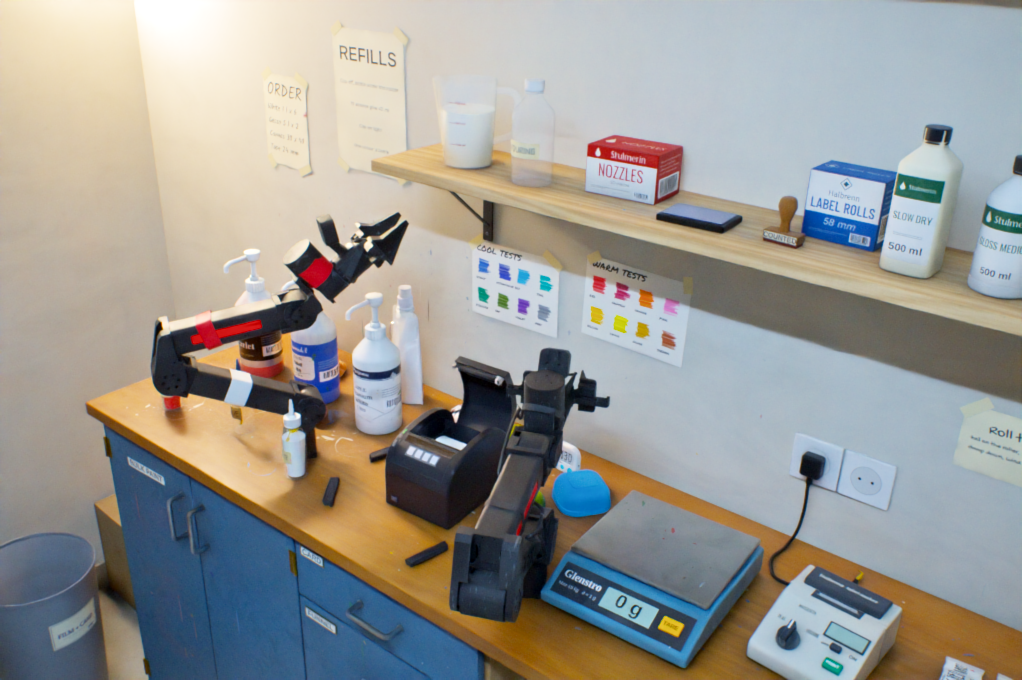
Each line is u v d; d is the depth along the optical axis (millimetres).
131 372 2727
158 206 2649
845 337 1505
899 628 1451
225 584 1934
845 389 1533
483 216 1903
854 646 1325
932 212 1199
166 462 1929
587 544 1510
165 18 2369
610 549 1500
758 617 1467
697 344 1684
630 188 1530
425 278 2071
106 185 2511
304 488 1758
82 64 2373
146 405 2029
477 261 1955
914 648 1413
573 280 1815
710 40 1493
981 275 1185
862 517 1586
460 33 1800
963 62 1278
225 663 2052
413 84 1916
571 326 1854
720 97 1512
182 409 2017
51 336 2506
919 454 1489
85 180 2462
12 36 2226
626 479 1812
